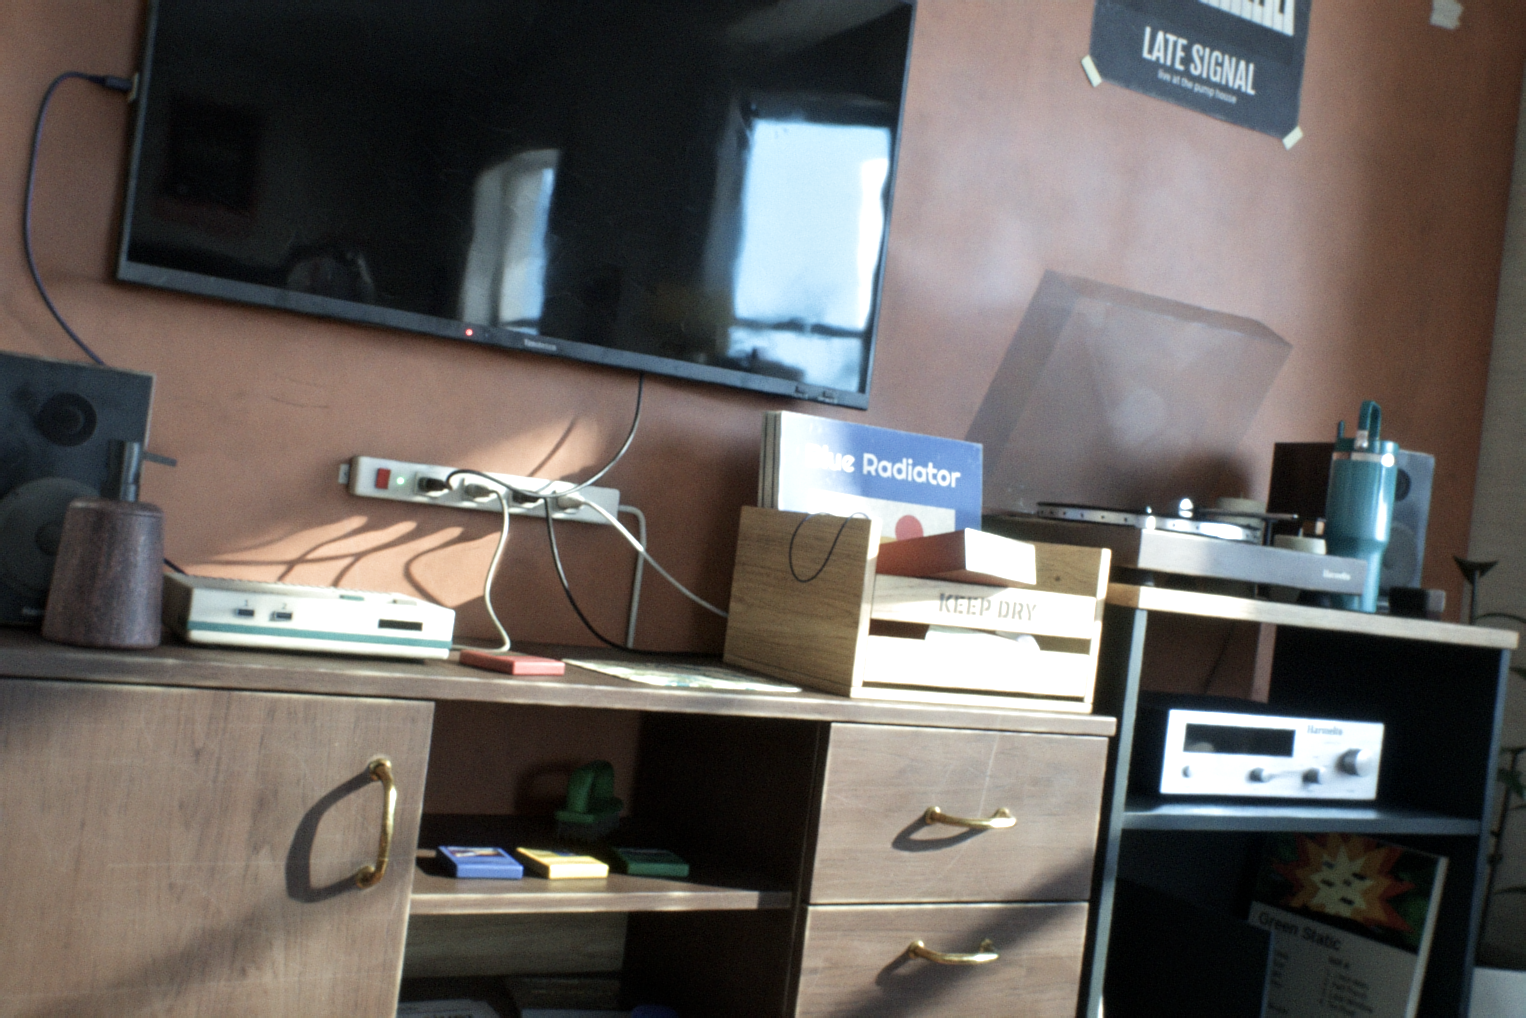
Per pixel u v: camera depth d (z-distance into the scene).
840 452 2.076
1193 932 2.313
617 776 2.130
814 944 1.761
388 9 1.853
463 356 1.994
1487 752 2.341
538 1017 1.863
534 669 1.631
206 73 1.756
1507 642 2.333
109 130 1.777
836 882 1.772
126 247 1.725
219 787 1.433
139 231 1.730
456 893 1.588
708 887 1.750
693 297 2.069
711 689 1.711
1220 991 2.259
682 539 2.161
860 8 2.175
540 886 1.660
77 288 1.769
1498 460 2.955
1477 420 2.982
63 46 1.750
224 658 1.456
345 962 1.499
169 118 1.739
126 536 1.420
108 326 1.787
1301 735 2.249
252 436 1.871
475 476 1.974
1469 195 2.939
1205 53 2.591
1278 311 2.706
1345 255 2.782
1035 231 2.437
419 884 1.606
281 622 1.530
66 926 1.375
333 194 1.832
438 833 1.856
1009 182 2.408
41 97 1.741
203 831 1.428
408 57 1.867
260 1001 1.461
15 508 1.472
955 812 1.850
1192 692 2.650
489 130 1.921
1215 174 2.618
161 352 1.816
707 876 1.804
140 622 1.430
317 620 1.546
